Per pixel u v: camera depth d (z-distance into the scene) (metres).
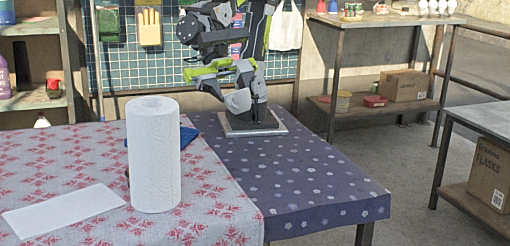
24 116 2.595
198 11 1.110
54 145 1.270
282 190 1.090
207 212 0.989
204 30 1.111
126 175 1.054
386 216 1.121
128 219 0.953
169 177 0.962
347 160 1.254
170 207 0.987
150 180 0.947
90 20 2.524
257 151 1.284
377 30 3.282
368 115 2.951
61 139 1.308
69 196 1.023
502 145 2.213
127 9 2.574
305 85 3.221
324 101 3.078
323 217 1.052
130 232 0.907
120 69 2.666
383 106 3.040
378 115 2.980
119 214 0.959
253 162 1.220
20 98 2.321
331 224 1.069
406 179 2.801
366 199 1.076
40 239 0.882
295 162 1.229
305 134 1.411
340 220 1.076
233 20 2.810
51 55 2.538
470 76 5.088
